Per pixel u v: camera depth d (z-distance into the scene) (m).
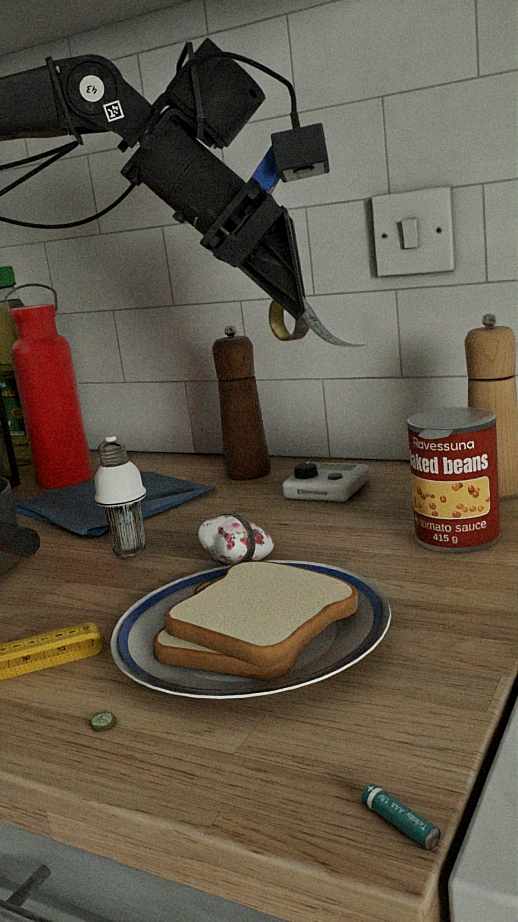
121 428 1.150
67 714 0.521
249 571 0.620
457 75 0.806
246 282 0.987
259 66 0.696
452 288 0.871
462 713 0.473
